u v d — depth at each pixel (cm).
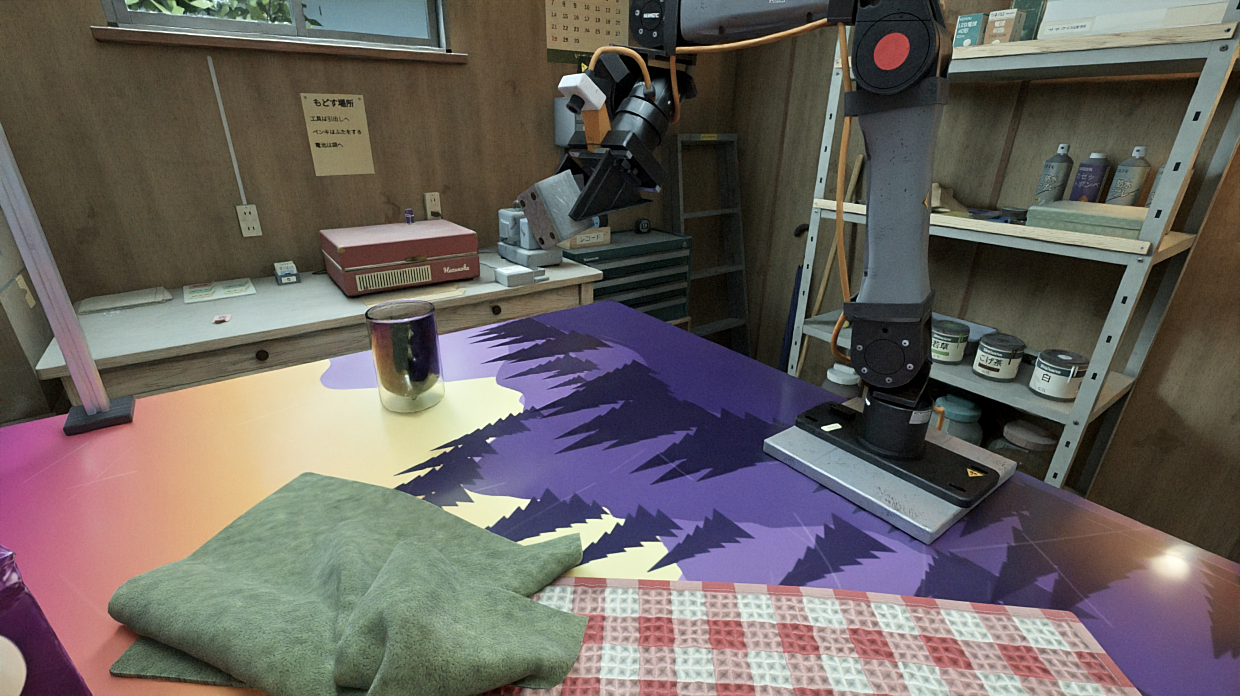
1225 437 153.6
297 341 140.2
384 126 182.1
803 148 240.6
